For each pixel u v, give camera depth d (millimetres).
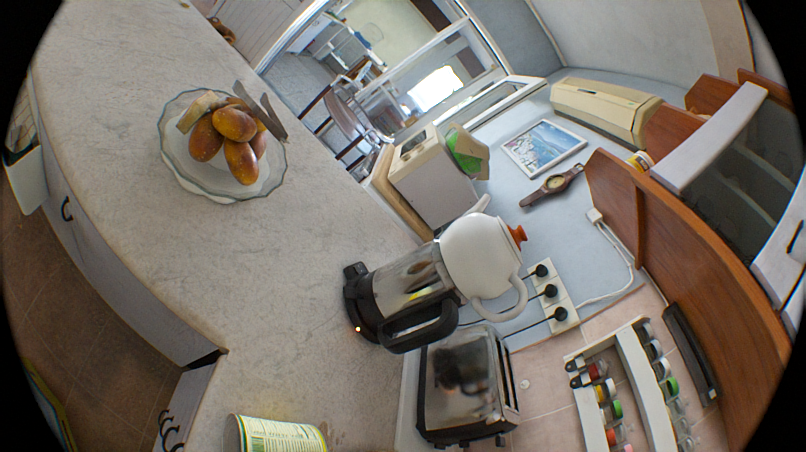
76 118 98
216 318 238
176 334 313
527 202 945
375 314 422
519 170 1179
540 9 1363
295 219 455
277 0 1432
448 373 436
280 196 448
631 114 615
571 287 603
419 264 397
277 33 1636
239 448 130
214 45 426
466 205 1106
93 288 390
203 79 366
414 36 3790
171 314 257
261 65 1881
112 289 285
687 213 209
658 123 419
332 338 382
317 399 289
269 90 574
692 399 160
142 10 195
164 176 242
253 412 205
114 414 234
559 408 396
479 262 338
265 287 328
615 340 385
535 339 577
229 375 211
